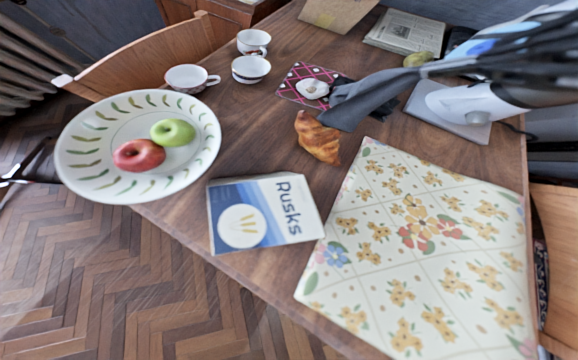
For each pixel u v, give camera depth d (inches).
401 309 7.84
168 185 7.82
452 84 15.96
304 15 19.27
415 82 8.25
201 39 15.34
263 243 7.29
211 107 13.10
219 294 27.32
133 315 25.64
